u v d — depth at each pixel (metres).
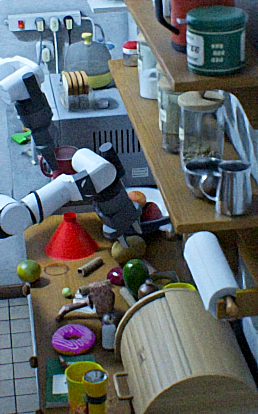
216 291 2.174
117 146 3.281
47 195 2.646
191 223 2.073
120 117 3.250
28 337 4.242
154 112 2.662
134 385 2.310
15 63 2.909
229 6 2.042
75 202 3.309
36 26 4.077
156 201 3.239
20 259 4.488
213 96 2.273
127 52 3.007
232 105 2.430
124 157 3.298
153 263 2.976
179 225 2.069
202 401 2.181
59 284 2.883
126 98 2.767
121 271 2.874
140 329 2.416
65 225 3.035
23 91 2.840
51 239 3.066
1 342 4.214
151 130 2.546
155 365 2.269
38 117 2.872
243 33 1.994
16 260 4.487
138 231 2.874
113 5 3.228
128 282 2.732
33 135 2.898
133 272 2.720
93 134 3.257
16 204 2.570
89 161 2.700
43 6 4.124
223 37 1.965
